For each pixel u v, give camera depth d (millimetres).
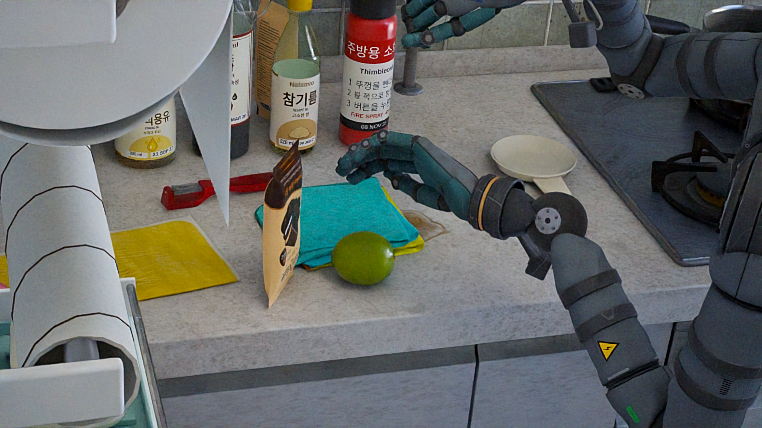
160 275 1538
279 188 1433
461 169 1426
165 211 1667
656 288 1605
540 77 2090
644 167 1847
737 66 1532
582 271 1355
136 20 417
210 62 474
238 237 1629
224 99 453
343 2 1965
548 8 2069
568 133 1924
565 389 1671
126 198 1686
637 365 1327
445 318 1534
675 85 1610
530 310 1563
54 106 424
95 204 554
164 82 430
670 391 1272
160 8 417
